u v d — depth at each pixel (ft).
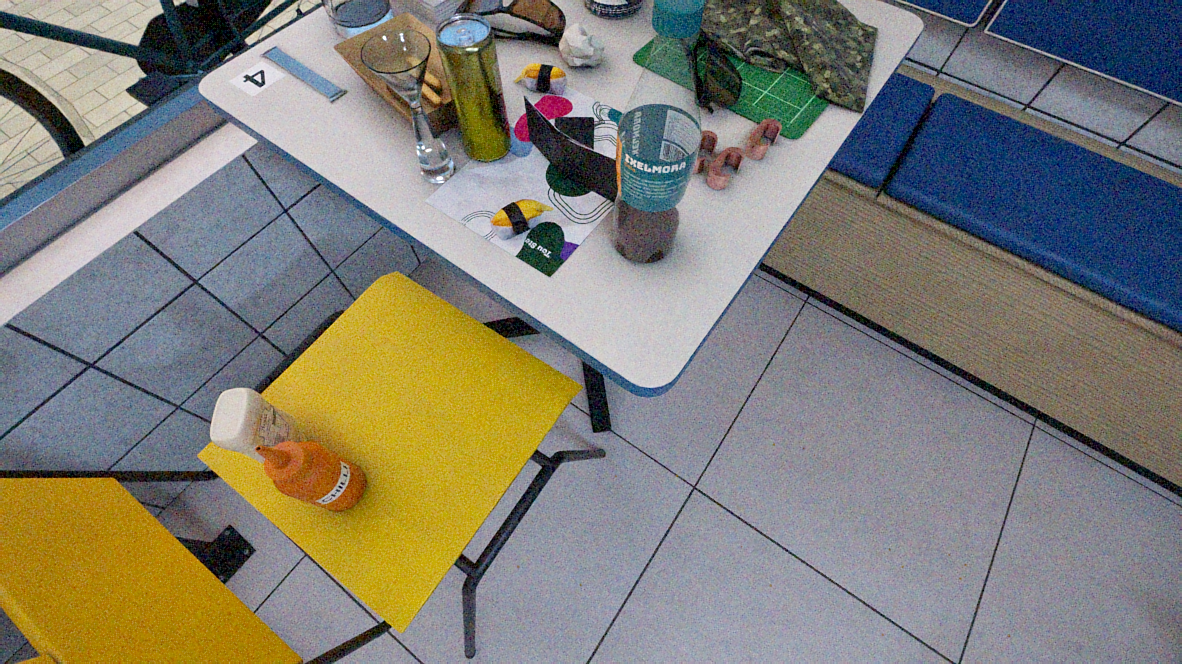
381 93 1.841
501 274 1.605
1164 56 2.920
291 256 3.375
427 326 2.608
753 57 2.065
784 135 1.893
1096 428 3.570
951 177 3.118
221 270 3.009
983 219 2.968
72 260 2.407
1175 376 2.959
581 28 1.970
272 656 1.531
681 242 1.666
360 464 2.282
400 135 1.894
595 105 1.974
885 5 2.313
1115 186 3.096
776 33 2.075
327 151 1.857
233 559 3.428
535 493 2.296
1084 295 2.891
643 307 1.550
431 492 2.228
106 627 1.287
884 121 3.350
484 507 2.200
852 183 3.257
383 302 2.674
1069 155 3.218
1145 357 2.986
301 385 2.460
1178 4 2.738
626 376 1.445
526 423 2.373
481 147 1.753
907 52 2.169
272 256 3.253
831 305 4.380
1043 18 3.123
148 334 2.838
